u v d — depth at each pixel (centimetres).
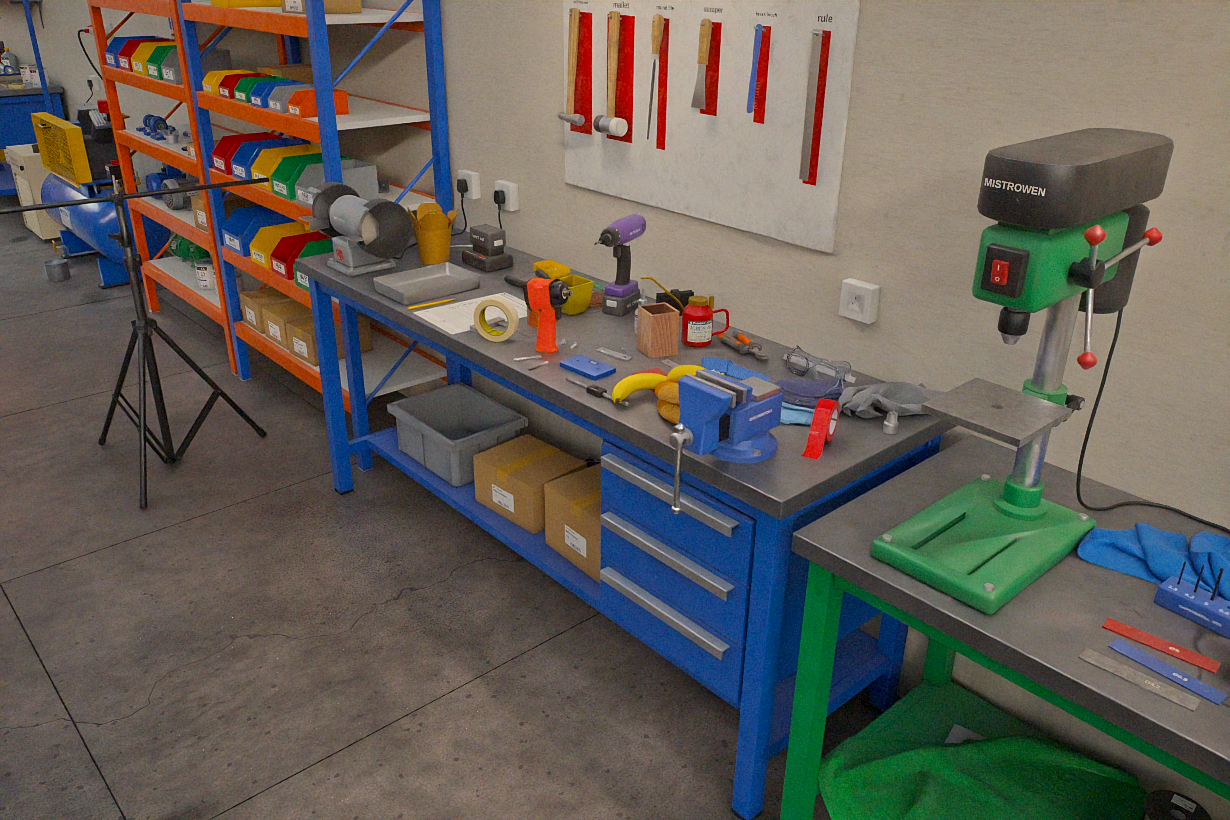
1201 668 143.1
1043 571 163.4
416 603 286.3
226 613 280.7
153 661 261.4
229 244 399.2
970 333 209.0
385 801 219.3
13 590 289.4
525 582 296.6
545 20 284.6
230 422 394.3
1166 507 184.6
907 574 164.0
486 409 336.1
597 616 281.8
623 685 255.3
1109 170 138.1
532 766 229.4
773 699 203.2
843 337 234.8
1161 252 175.8
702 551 199.9
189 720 241.5
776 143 232.4
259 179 350.6
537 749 234.3
